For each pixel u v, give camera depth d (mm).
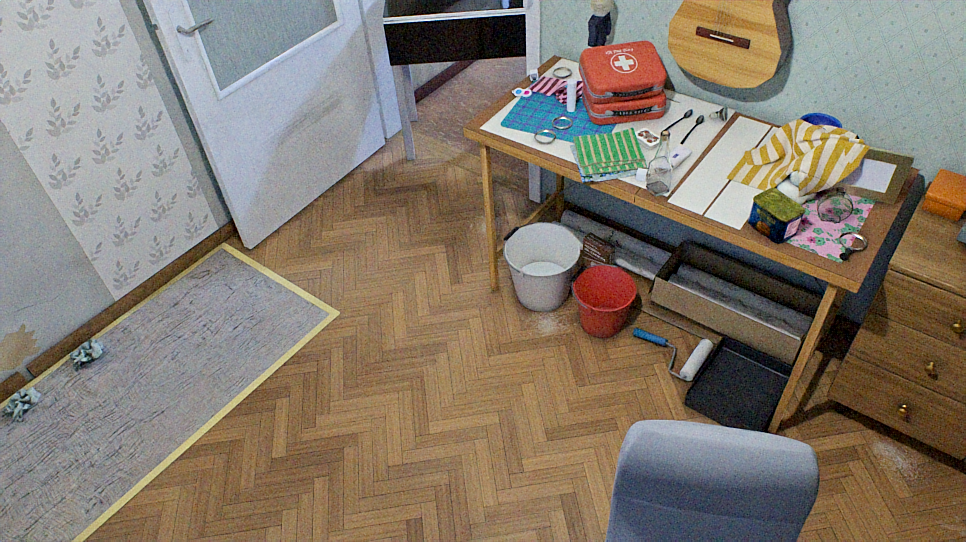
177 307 2976
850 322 2646
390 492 2342
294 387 2660
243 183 3012
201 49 2594
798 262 1893
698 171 2159
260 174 3073
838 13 2026
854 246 1904
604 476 2341
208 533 2274
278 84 2966
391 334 2815
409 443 2467
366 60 3352
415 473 2385
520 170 3505
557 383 2610
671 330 2754
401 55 3166
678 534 1388
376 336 2812
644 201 2099
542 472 2363
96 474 2445
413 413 2552
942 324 1924
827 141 1967
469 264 3066
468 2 3112
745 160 2181
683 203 2060
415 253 3131
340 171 3499
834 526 2182
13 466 2482
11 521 2336
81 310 2814
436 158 3611
